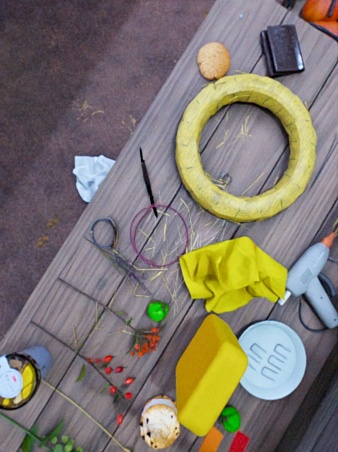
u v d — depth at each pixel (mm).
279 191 568
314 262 574
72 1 1487
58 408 596
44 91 1466
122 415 557
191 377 462
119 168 619
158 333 581
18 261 1427
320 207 614
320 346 600
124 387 598
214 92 574
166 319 604
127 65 1471
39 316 605
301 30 632
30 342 602
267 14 634
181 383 489
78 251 611
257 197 576
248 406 595
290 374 594
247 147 620
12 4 1487
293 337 589
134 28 1480
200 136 595
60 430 593
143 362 600
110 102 1463
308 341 601
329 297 605
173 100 625
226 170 618
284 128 622
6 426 595
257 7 635
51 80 1468
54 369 600
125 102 1462
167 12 1484
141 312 605
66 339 602
